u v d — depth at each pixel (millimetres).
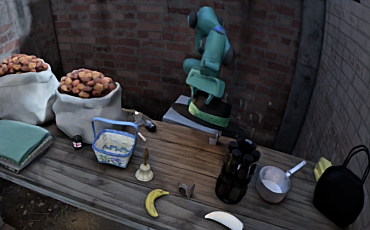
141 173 1110
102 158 1179
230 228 803
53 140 1473
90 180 1181
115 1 2139
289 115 1636
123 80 2655
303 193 793
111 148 1291
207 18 1012
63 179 1220
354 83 653
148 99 2616
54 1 2493
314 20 1024
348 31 616
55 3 2501
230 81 1937
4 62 1513
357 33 509
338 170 578
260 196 864
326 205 641
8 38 2222
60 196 1291
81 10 2398
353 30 549
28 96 1473
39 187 1254
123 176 1159
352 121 703
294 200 791
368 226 412
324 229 619
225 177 864
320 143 1157
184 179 1063
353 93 676
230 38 1708
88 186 1155
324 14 917
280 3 1211
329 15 839
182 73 2206
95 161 1273
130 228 2037
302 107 1501
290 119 1646
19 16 2240
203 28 1057
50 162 1331
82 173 1226
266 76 1669
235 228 782
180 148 1219
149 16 2049
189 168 1105
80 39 2634
